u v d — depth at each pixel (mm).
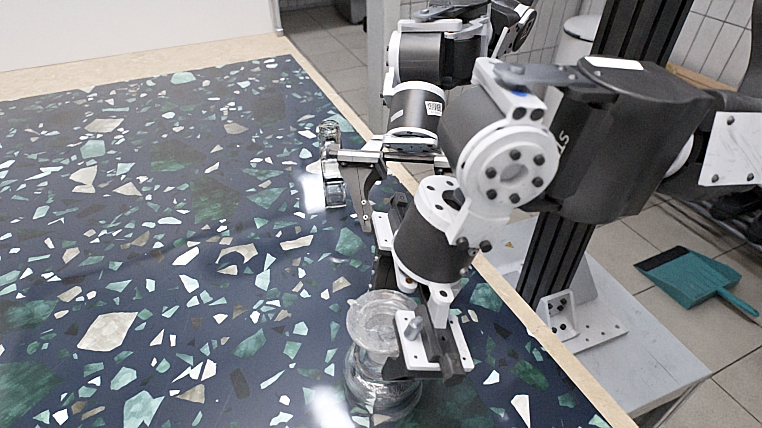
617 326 815
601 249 1640
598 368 758
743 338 1355
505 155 229
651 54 502
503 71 234
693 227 1735
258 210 624
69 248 565
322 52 3069
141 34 1044
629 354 778
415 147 434
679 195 290
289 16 3653
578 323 815
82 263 546
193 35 1093
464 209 256
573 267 745
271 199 643
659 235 1699
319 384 429
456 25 441
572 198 284
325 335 471
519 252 965
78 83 931
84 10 970
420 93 433
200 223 603
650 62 287
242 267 543
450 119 258
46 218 608
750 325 1391
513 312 495
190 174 688
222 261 550
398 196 387
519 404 416
